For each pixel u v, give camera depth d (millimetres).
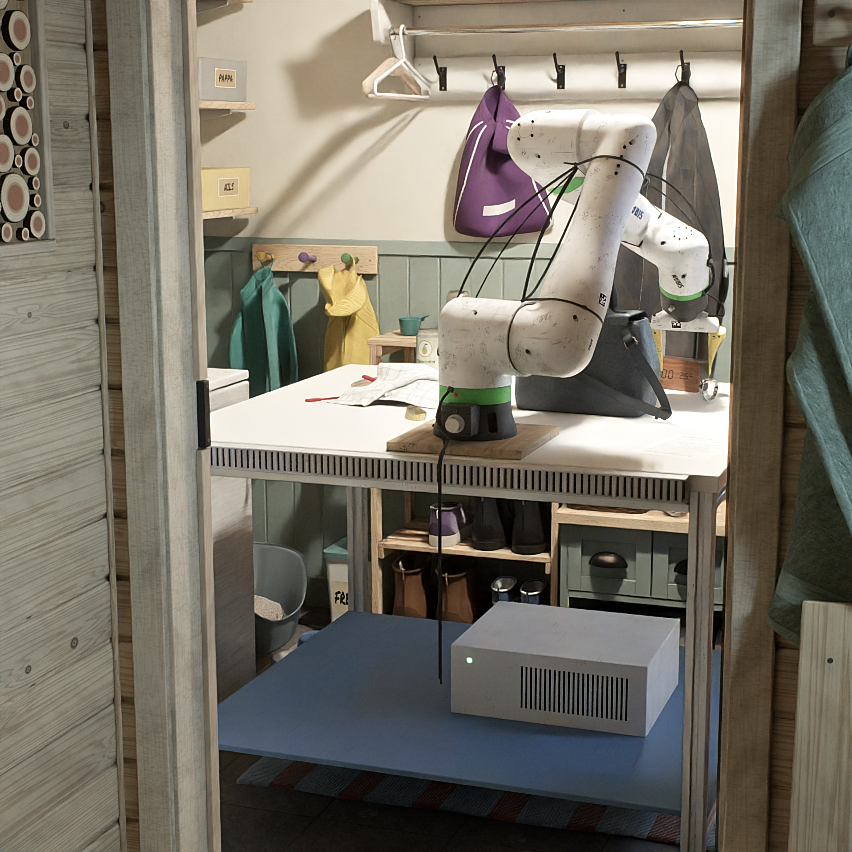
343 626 3874
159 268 2192
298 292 4668
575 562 4111
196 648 2364
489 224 4368
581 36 4252
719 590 3995
